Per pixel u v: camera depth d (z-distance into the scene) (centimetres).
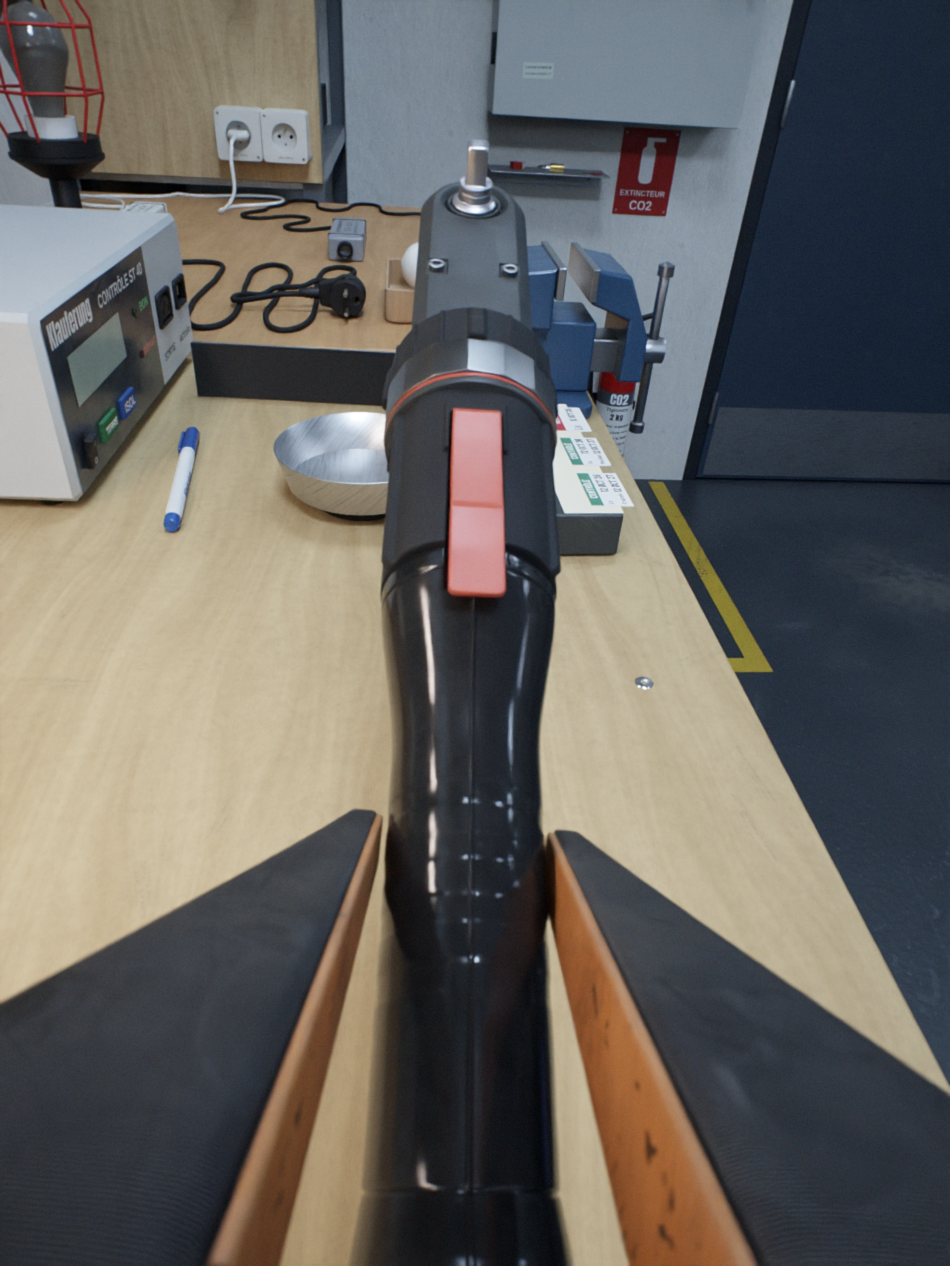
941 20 198.4
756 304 236.5
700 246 225.5
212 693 37.8
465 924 10.2
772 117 208.0
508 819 11.3
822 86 205.0
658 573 48.5
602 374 237.0
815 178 217.6
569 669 40.7
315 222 127.0
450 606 12.9
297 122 129.2
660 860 31.5
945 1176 5.0
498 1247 8.2
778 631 201.5
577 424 58.5
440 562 13.3
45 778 33.1
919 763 166.4
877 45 200.6
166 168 135.8
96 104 129.8
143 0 122.5
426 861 10.9
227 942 7.3
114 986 6.3
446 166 209.6
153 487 53.7
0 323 43.2
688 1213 5.0
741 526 244.8
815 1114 5.6
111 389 54.0
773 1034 6.7
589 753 36.0
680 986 7.4
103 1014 5.9
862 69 203.4
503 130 205.6
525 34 182.0
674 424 256.7
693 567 224.0
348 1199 21.8
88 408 50.4
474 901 10.4
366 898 10.7
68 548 47.1
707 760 36.0
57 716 36.0
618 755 36.0
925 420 262.2
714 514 250.1
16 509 50.4
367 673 39.6
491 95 192.5
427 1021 9.7
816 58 201.4
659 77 188.6
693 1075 6.0
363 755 35.1
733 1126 5.4
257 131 129.5
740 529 243.2
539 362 17.0
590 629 43.5
